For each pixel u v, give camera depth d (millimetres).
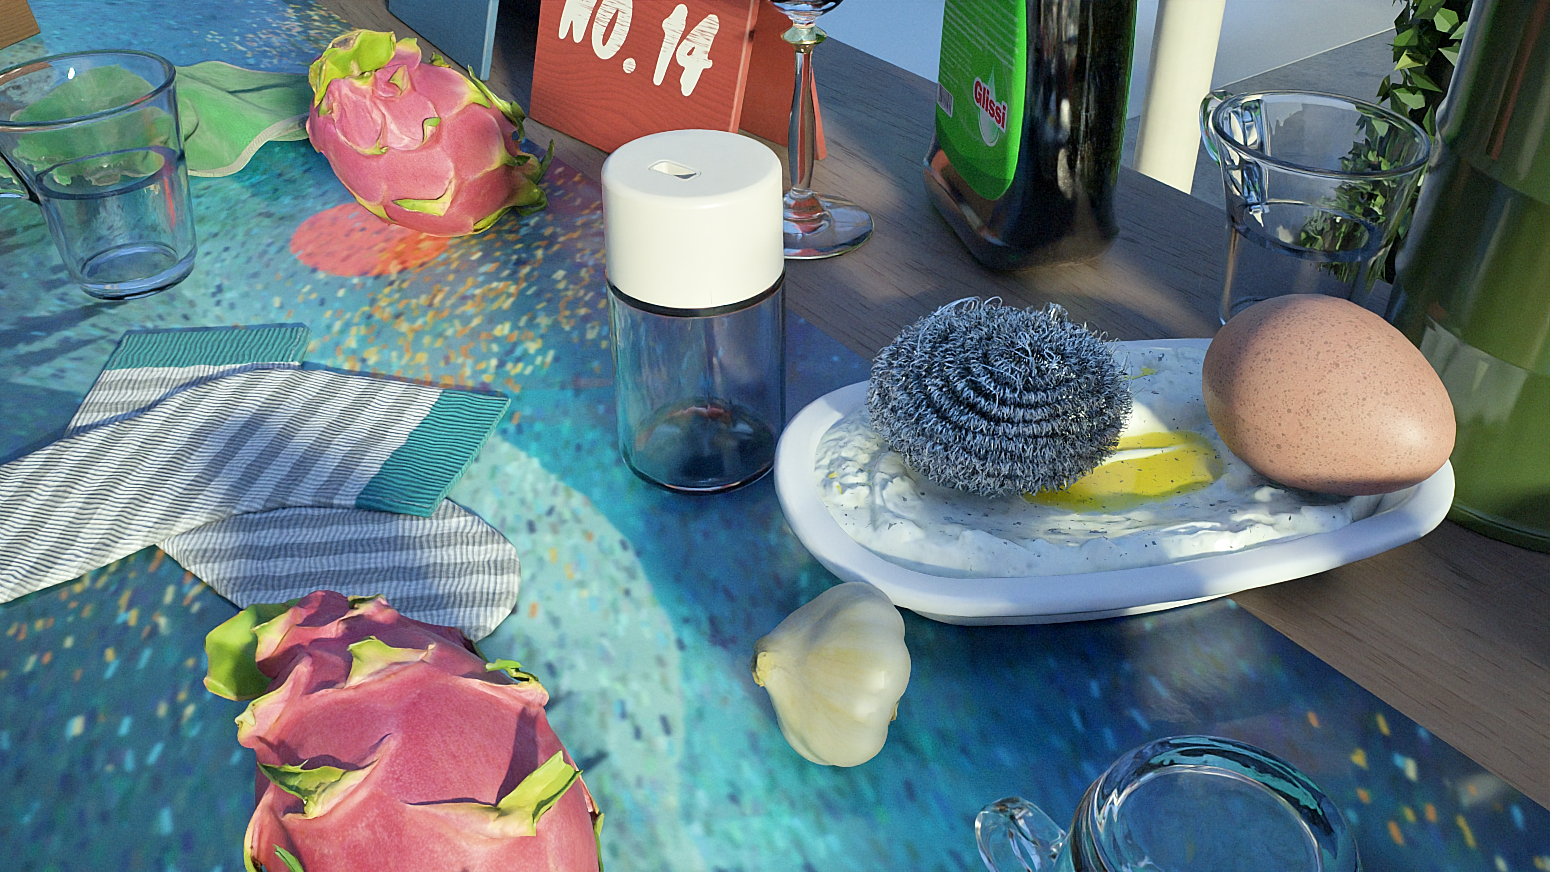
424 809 278
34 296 588
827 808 368
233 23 874
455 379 536
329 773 283
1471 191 429
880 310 583
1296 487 420
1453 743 388
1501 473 451
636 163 431
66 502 462
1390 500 437
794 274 608
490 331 566
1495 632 425
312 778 285
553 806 292
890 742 387
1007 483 406
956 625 426
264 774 300
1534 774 378
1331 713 396
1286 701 400
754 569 447
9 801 365
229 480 471
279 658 316
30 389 529
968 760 382
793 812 367
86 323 569
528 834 280
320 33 858
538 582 441
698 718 394
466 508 471
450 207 600
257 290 592
